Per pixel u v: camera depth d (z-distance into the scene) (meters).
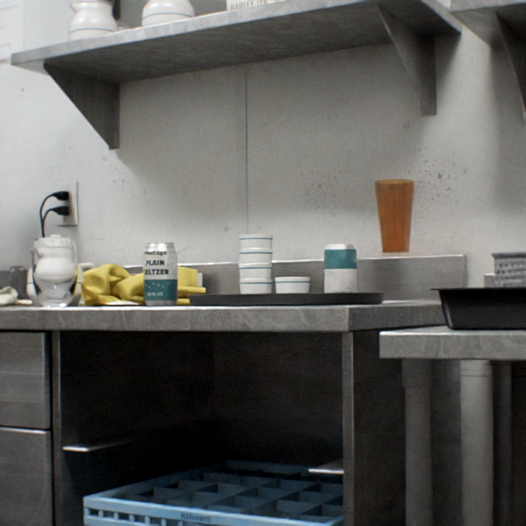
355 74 2.118
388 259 2.033
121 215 2.423
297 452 2.119
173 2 2.119
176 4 2.119
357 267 2.068
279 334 2.149
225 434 2.211
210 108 2.301
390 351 1.424
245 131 2.248
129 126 2.418
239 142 2.256
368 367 1.531
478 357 1.358
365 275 2.058
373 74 2.097
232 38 2.033
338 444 2.071
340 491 1.923
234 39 2.041
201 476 2.171
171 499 1.808
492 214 1.960
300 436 2.117
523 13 1.718
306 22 1.919
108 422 1.883
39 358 1.760
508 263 1.771
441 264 1.976
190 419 2.139
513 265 1.858
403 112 2.061
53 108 2.545
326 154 2.148
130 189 2.411
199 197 2.310
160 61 2.220
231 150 2.269
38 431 1.760
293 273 2.143
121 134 2.430
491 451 1.947
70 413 1.784
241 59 2.214
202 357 2.190
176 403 2.093
